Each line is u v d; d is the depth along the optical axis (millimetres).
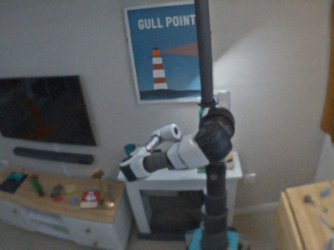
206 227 1104
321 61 1365
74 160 1692
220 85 1486
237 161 1499
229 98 968
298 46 1360
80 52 1538
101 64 1542
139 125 1635
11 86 1605
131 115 1620
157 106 1577
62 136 1664
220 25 1387
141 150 1036
